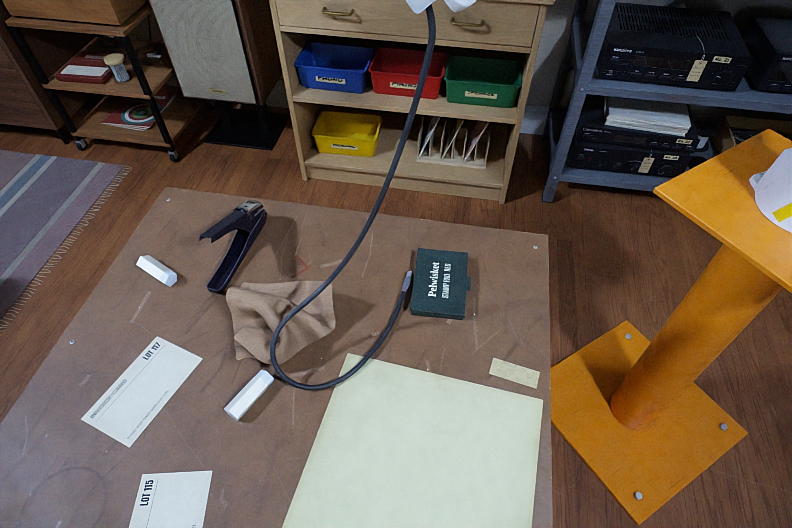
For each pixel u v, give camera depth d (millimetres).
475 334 682
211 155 2275
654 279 1835
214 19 1832
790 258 808
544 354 663
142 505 544
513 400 620
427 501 546
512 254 772
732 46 1601
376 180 2125
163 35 1916
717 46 1600
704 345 1114
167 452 580
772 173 869
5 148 2301
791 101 1623
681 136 1831
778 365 1616
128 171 2199
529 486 556
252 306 636
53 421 603
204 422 603
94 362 653
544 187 2147
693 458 1416
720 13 1746
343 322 693
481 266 757
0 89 2072
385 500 546
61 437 591
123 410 611
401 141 515
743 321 1034
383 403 617
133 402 618
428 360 656
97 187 2130
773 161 961
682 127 1803
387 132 2222
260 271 749
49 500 547
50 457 576
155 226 807
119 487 556
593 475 1398
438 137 2181
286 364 652
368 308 708
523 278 743
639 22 1702
